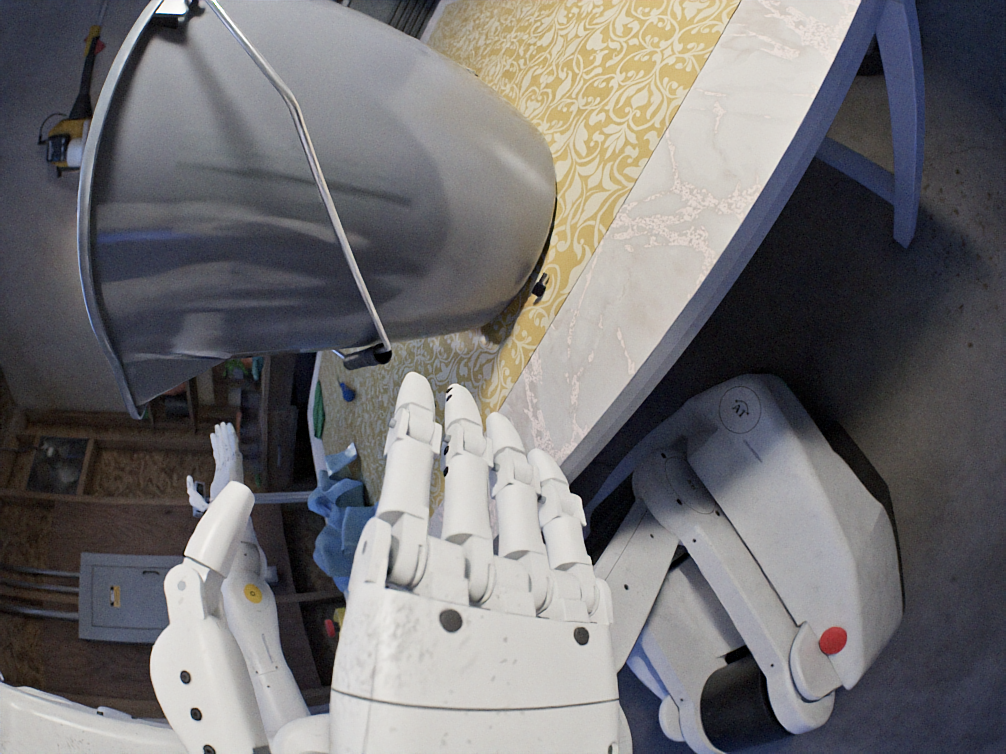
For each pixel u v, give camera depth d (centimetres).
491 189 20.7
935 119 28.9
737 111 14.5
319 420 92.9
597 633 9.2
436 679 6.1
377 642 6.3
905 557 40.9
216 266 13.9
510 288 26.9
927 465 40.3
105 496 118.9
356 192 15.9
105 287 10.7
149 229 10.8
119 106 7.1
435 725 5.3
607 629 9.6
